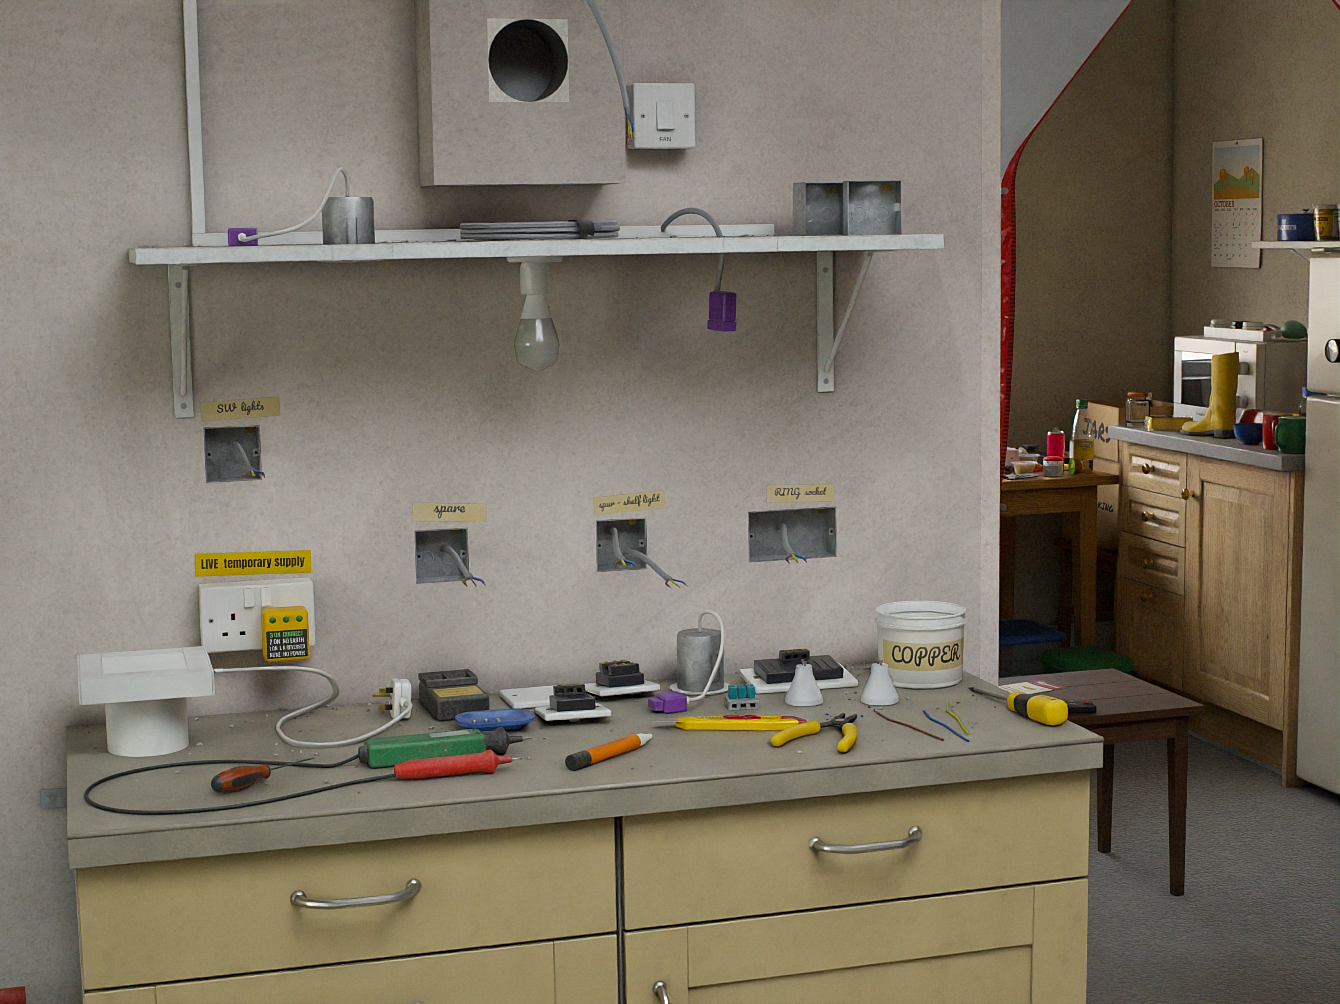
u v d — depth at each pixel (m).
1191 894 4.626
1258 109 6.560
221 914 2.200
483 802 2.249
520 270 2.578
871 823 2.409
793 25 2.768
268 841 2.186
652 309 2.760
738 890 2.371
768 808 2.369
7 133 2.496
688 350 2.782
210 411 2.608
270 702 2.677
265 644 2.590
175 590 2.623
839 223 2.737
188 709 2.647
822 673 2.752
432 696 2.619
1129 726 4.522
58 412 2.555
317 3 2.584
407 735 2.409
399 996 2.269
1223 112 6.761
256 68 2.572
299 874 2.219
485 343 2.700
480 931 2.287
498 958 2.297
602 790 2.287
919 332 2.876
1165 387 7.189
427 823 2.234
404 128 2.635
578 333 2.735
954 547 2.932
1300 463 5.373
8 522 2.553
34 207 2.516
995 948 2.479
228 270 2.593
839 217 2.736
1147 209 7.084
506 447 2.726
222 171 2.576
